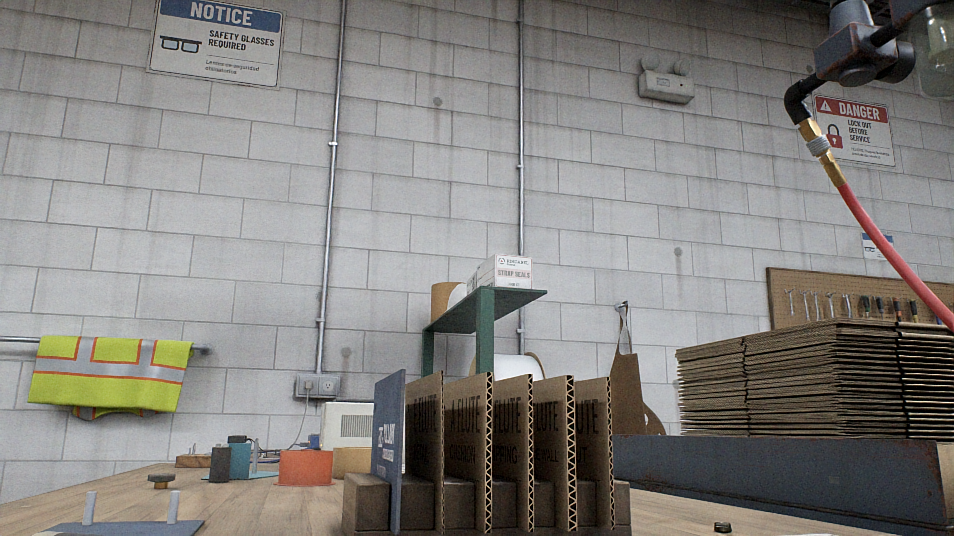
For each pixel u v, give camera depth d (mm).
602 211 3682
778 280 3859
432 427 469
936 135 4501
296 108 3347
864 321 1066
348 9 3546
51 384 2701
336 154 3349
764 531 543
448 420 556
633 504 736
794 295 3866
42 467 2719
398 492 424
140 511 613
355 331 3177
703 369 1379
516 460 474
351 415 1832
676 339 3627
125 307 2934
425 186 3437
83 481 2746
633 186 3772
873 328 1079
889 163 4325
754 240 3911
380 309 3233
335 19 3513
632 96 3909
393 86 3515
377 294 3245
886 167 4311
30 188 2940
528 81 3743
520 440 469
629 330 3564
